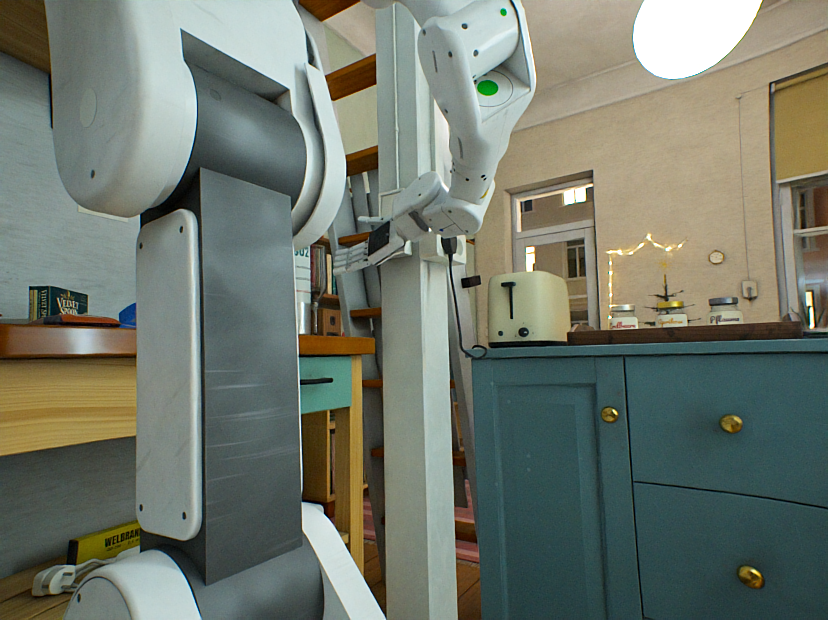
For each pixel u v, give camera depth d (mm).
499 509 1169
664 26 2510
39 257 1046
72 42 429
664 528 985
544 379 1126
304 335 961
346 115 3679
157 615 357
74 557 957
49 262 1060
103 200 401
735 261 4151
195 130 413
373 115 3970
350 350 1073
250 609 400
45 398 637
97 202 405
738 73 4236
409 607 1088
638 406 1020
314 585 451
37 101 1072
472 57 637
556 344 1245
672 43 2522
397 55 1187
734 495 928
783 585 894
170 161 395
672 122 4463
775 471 900
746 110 4185
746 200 4138
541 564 1110
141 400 447
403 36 1181
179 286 420
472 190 839
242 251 447
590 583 1056
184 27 435
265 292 461
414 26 1165
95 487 1106
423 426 1093
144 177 391
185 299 413
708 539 946
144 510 433
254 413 437
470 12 632
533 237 5279
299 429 475
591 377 1072
